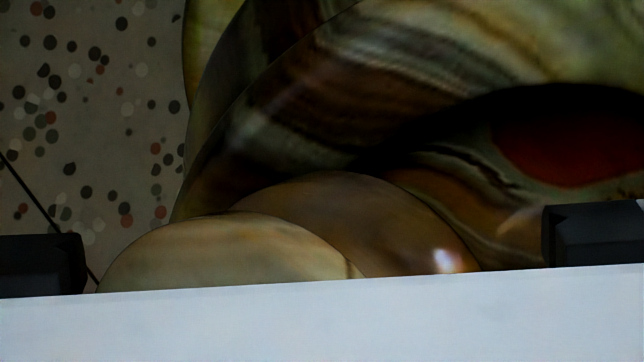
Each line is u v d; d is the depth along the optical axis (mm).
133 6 1413
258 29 204
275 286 124
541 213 182
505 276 122
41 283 159
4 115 1352
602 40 176
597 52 177
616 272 121
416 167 184
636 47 177
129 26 1414
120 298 122
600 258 158
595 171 188
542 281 119
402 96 177
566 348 107
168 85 1449
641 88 180
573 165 187
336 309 116
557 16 175
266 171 181
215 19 251
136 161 1440
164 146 1456
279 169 181
